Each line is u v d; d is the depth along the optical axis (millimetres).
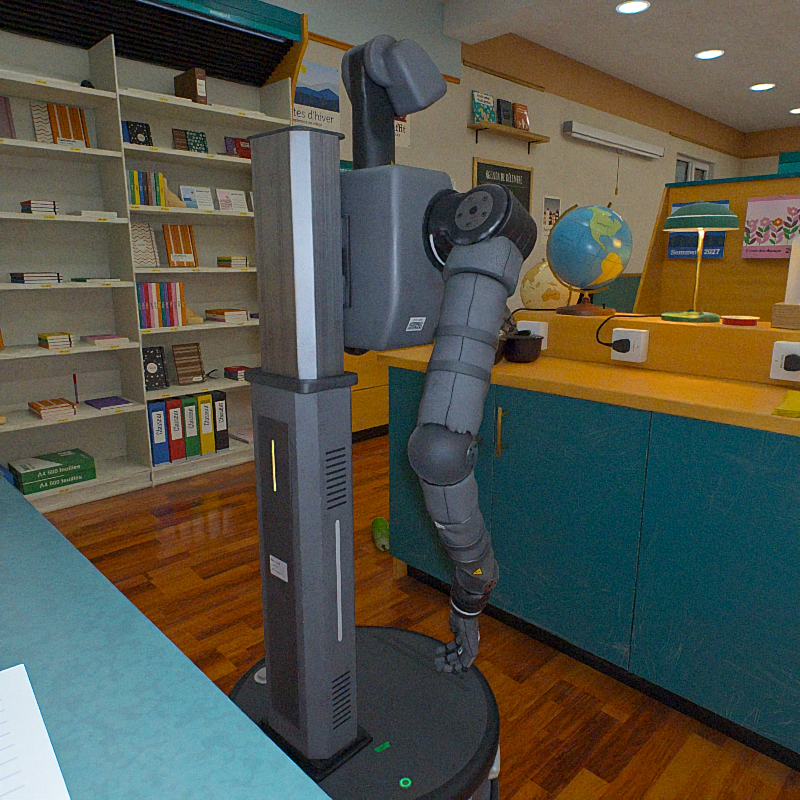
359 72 957
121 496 2926
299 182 846
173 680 255
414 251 903
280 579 993
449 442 801
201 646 1786
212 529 2566
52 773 199
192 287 3323
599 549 1538
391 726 1123
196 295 3346
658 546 1425
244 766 212
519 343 1768
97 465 3061
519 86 5016
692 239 3411
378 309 917
